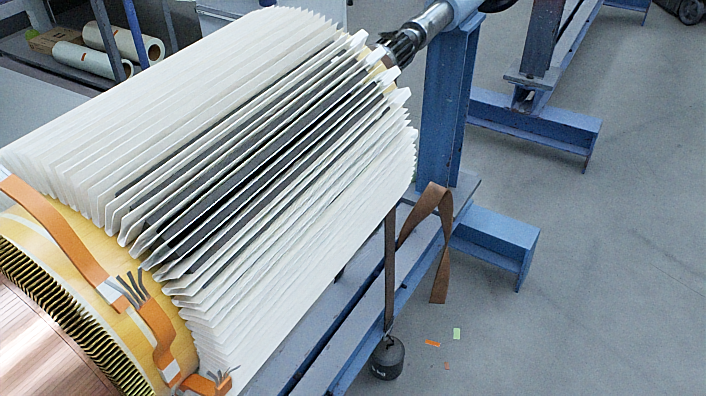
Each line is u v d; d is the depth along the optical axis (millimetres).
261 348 614
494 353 1675
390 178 784
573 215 2133
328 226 686
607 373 1623
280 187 627
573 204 2180
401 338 1716
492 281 1887
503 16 3527
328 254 691
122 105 607
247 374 612
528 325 1751
